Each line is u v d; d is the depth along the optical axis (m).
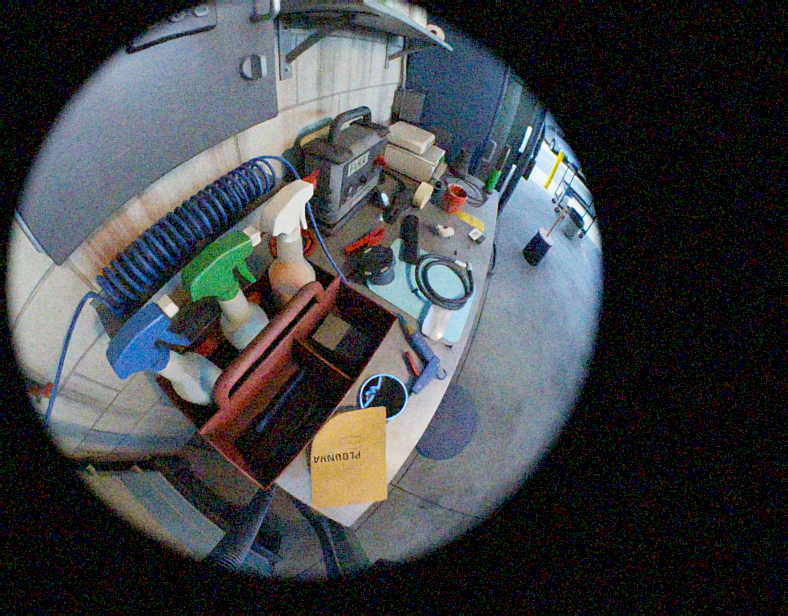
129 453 0.649
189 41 0.142
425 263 0.632
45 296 0.244
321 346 0.488
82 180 0.155
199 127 0.240
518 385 1.185
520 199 2.435
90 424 0.425
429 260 0.638
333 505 0.328
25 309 0.203
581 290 1.590
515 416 1.063
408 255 0.616
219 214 0.485
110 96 0.125
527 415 1.040
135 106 0.157
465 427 0.724
